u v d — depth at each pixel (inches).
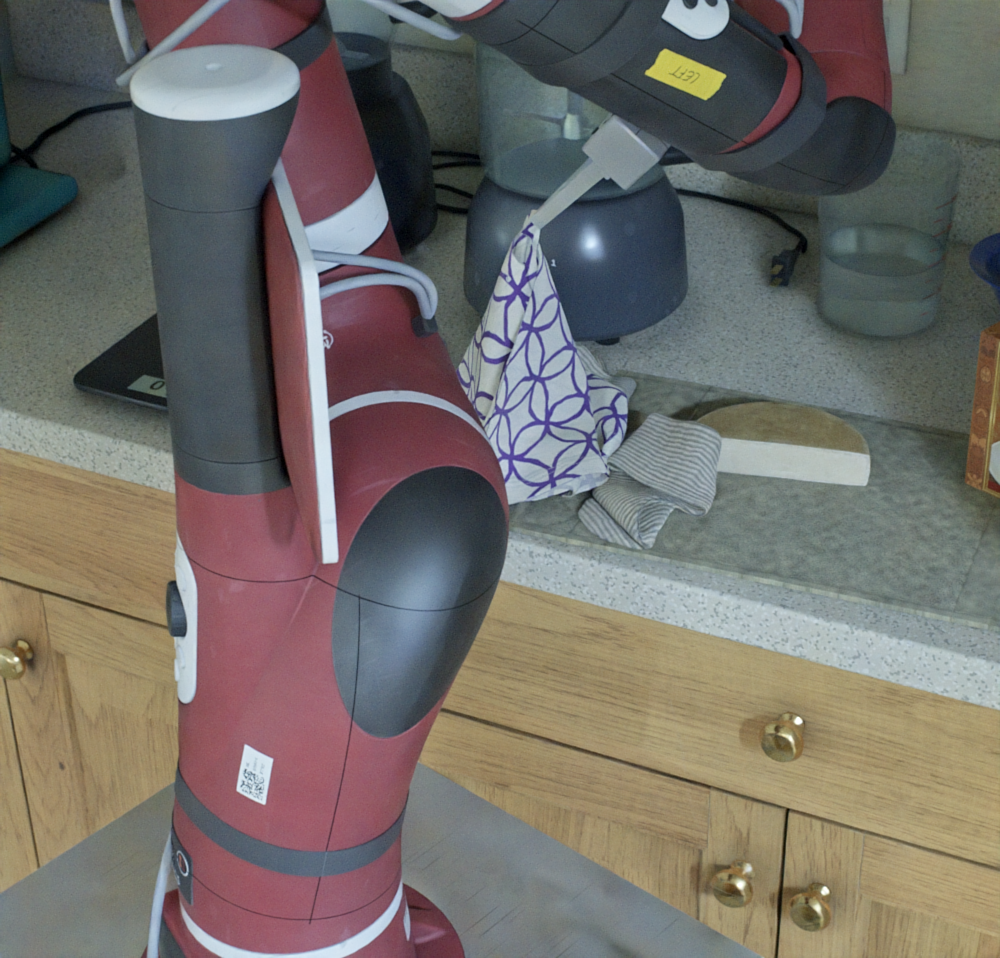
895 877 62.73
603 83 44.22
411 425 46.79
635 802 65.94
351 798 46.40
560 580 61.09
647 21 43.29
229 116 39.46
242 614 45.08
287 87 40.11
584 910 55.28
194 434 43.29
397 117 74.38
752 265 76.03
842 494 62.72
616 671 63.68
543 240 69.15
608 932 54.57
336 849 47.25
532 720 66.20
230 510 43.92
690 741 63.71
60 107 90.10
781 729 60.46
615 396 64.98
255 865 47.47
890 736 60.27
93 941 54.55
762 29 45.84
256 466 43.43
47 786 79.00
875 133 48.37
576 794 66.91
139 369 68.84
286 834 46.80
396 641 44.86
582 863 56.82
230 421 42.84
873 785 61.41
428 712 46.26
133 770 76.30
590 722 65.15
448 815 58.57
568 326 70.13
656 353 70.60
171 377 43.07
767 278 75.13
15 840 81.61
